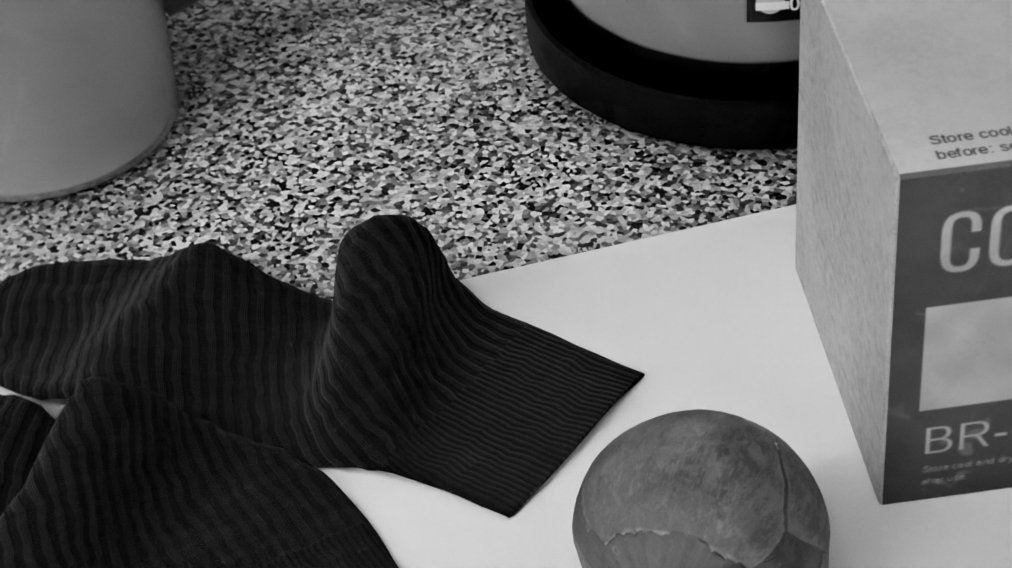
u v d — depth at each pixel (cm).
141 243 87.3
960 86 69.2
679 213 86.9
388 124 92.1
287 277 85.3
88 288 84.9
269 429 78.3
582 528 68.1
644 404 78.8
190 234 87.6
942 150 66.9
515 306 83.0
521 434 77.5
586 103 91.6
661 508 66.1
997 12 72.0
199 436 77.4
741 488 66.2
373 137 91.5
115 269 85.6
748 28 87.2
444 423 78.1
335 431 76.9
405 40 96.5
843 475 75.8
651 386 79.5
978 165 66.3
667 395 79.1
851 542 73.5
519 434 77.5
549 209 87.5
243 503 75.7
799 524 66.8
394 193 88.8
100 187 90.1
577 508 68.6
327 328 81.7
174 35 97.7
